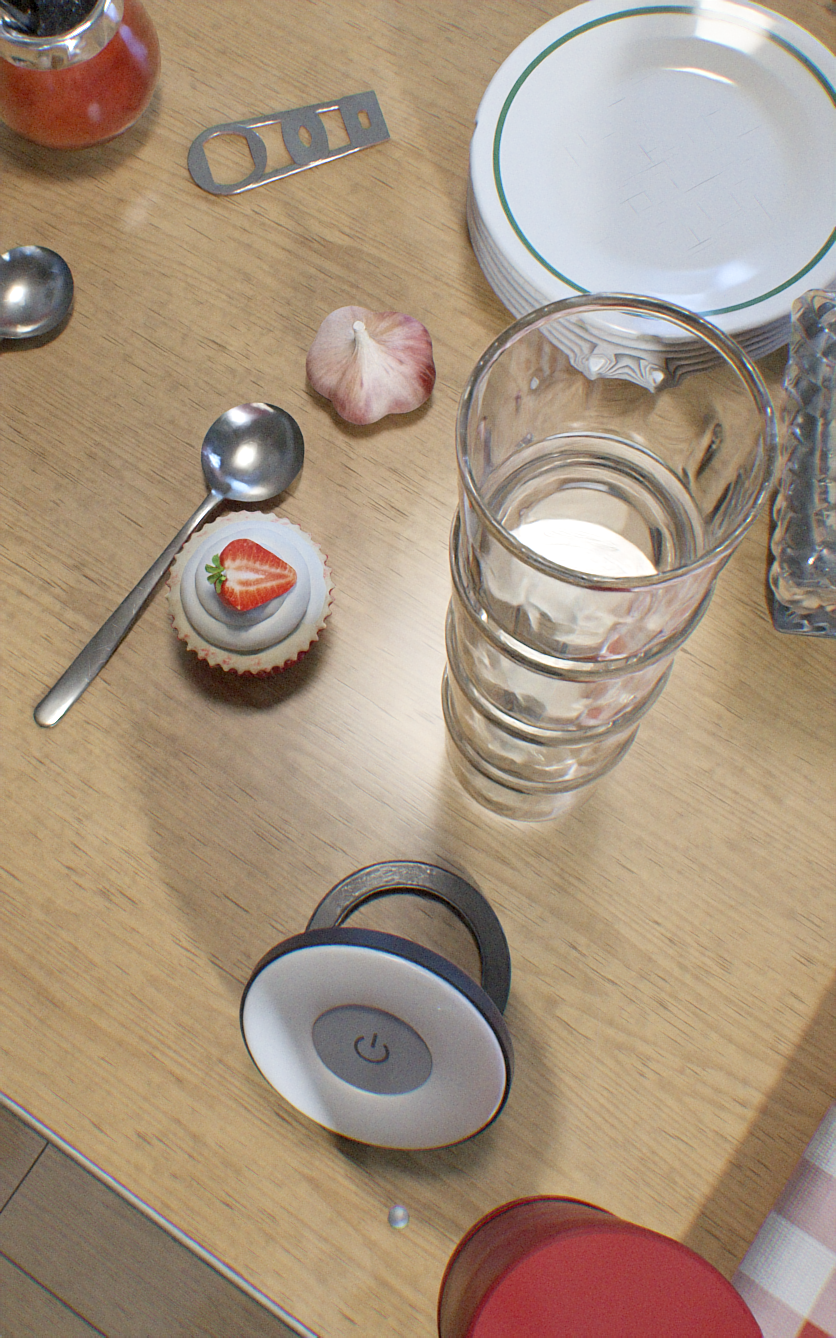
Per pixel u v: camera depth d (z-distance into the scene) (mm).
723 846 699
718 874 695
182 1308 1315
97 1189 1349
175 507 768
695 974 683
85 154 835
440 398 776
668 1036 676
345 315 759
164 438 780
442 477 763
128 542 764
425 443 769
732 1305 427
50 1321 1320
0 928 711
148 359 795
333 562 754
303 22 851
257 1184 669
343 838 712
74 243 819
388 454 769
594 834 705
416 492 762
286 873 709
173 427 782
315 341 765
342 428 775
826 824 699
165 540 763
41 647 751
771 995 678
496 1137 668
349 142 826
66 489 776
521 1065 676
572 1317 429
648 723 718
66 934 708
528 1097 672
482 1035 598
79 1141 680
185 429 781
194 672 742
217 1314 1312
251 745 729
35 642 752
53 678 746
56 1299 1325
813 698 717
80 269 814
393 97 832
